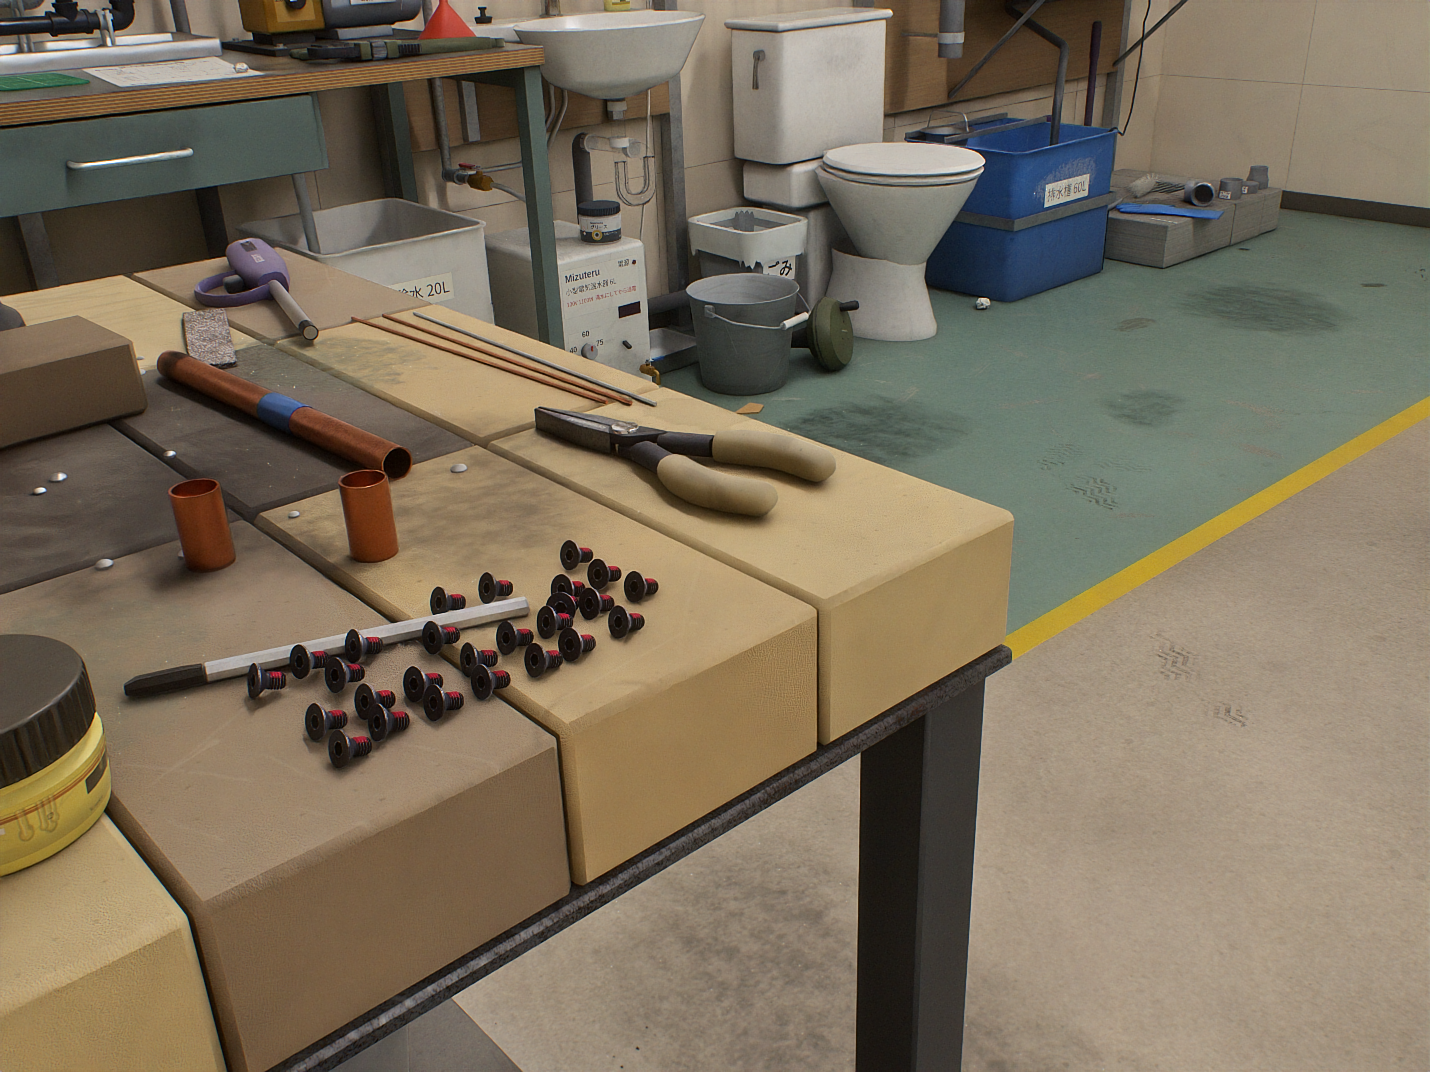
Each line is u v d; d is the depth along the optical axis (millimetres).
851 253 3541
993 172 3534
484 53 2258
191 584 507
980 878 1530
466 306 2525
